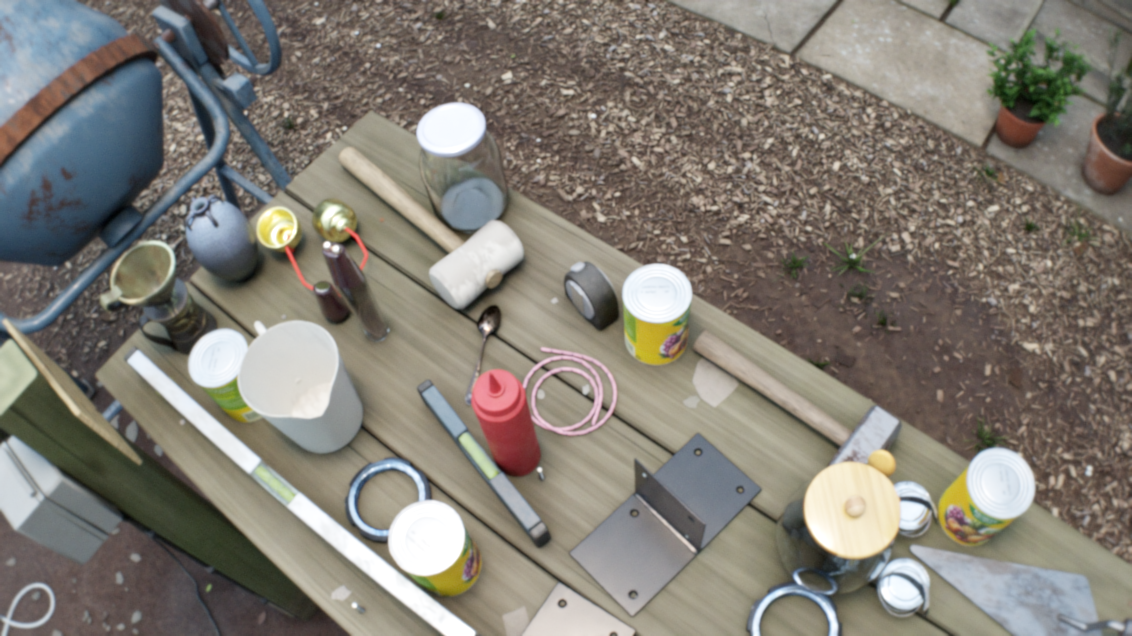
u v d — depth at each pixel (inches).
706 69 92.59
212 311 43.33
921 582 32.45
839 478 30.37
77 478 36.66
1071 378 69.63
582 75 93.63
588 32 96.89
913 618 32.39
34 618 65.68
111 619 65.47
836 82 89.80
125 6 111.41
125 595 66.54
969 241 77.77
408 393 39.88
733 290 77.34
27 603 66.39
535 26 98.63
